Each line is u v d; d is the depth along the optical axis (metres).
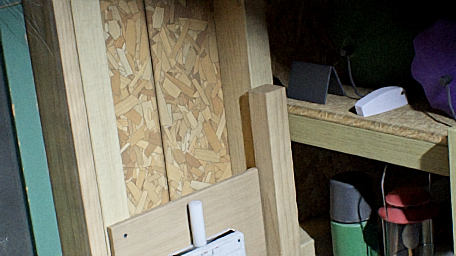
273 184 1.875
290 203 1.902
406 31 1.798
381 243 2.265
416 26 1.797
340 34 1.859
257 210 1.900
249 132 1.904
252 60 1.859
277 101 1.846
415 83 1.901
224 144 1.949
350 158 2.166
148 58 1.814
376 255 1.924
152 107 1.834
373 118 1.745
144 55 1.808
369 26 1.818
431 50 1.678
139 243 1.744
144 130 1.831
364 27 1.822
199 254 1.782
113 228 1.707
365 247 1.904
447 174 1.652
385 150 1.730
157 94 1.837
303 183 2.091
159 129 1.851
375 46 1.815
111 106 1.687
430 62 1.678
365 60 1.833
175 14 1.837
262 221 1.911
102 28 1.655
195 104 1.893
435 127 1.673
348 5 1.865
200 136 1.911
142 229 1.744
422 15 1.810
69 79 1.633
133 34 1.788
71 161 1.676
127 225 1.724
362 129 1.754
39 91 1.689
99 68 1.662
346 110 1.798
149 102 1.829
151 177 1.854
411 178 2.256
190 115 1.889
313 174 2.105
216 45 1.904
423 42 1.692
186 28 1.856
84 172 1.675
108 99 1.681
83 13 1.630
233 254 1.831
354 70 1.867
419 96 1.829
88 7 1.634
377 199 2.170
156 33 1.817
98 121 1.675
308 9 2.033
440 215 2.379
